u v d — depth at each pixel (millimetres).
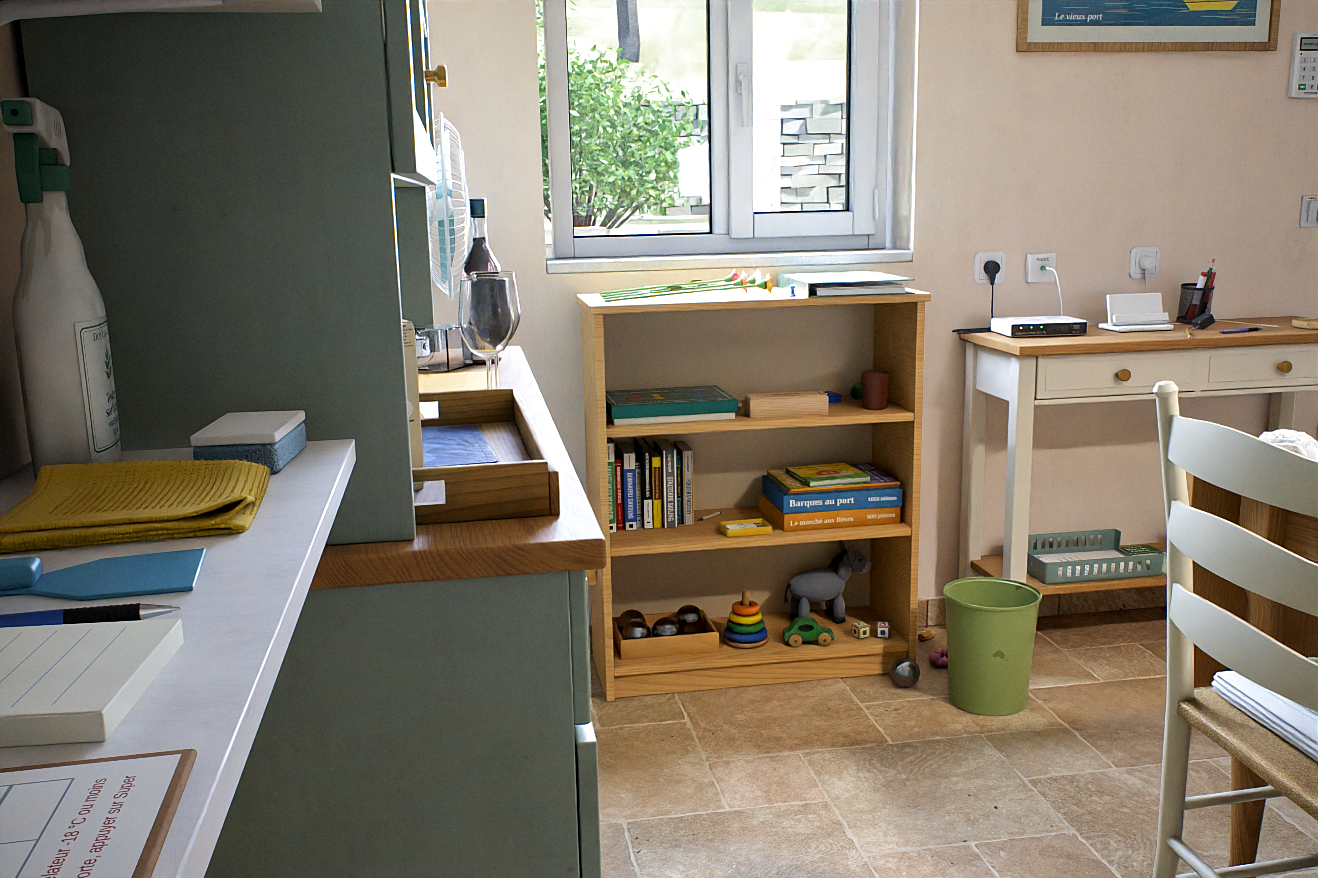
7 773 419
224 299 1024
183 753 432
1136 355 2899
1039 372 2866
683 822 2311
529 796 1142
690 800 2394
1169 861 1809
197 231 1009
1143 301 3065
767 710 2798
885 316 3004
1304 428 3384
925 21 2974
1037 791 2401
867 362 3107
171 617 585
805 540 2869
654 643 2912
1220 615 1562
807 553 3188
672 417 2790
